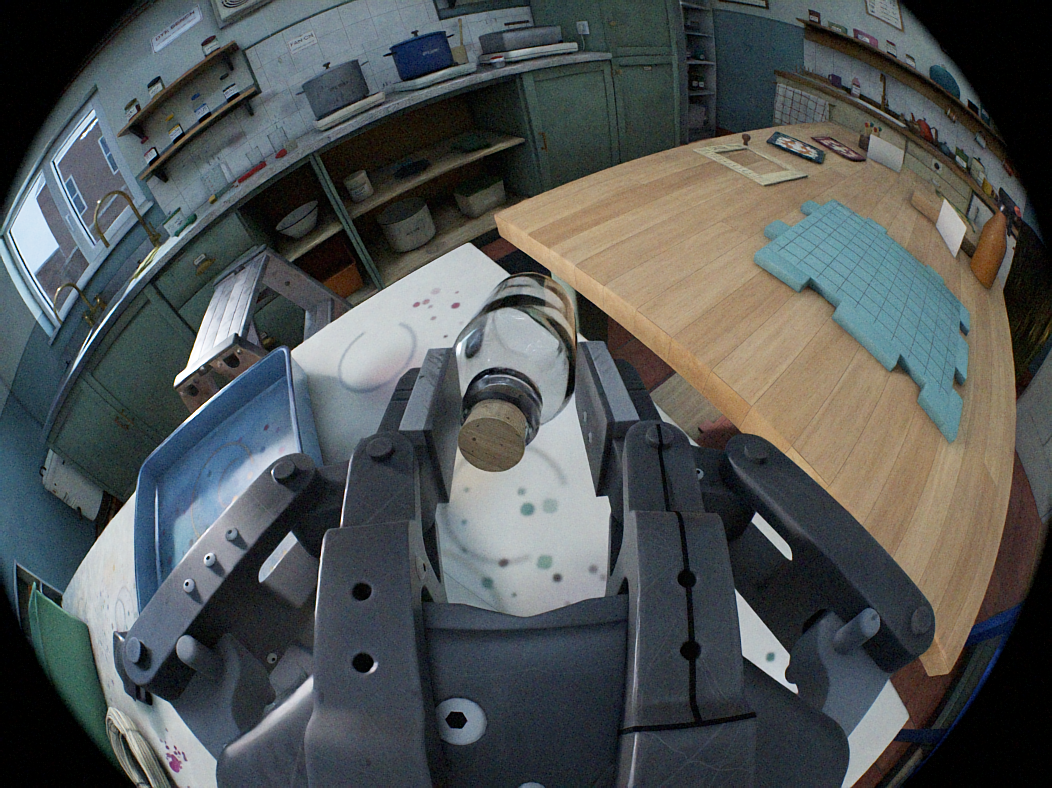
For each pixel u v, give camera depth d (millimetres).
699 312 285
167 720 134
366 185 1430
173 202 1116
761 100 1819
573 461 257
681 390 947
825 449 198
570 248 363
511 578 219
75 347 992
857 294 249
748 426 243
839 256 281
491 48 1302
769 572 57
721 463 62
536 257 407
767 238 328
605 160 1799
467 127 1807
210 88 846
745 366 248
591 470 88
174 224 991
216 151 1116
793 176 404
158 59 468
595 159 1764
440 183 1990
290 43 933
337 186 1660
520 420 84
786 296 278
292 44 944
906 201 362
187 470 322
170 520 286
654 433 63
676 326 281
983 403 148
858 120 958
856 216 320
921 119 617
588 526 230
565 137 1582
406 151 1735
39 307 661
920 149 670
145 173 819
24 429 646
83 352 780
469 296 378
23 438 618
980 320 192
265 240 1302
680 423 896
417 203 1802
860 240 292
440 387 82
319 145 1035
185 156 1007
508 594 214
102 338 825
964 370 167
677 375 975
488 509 249
